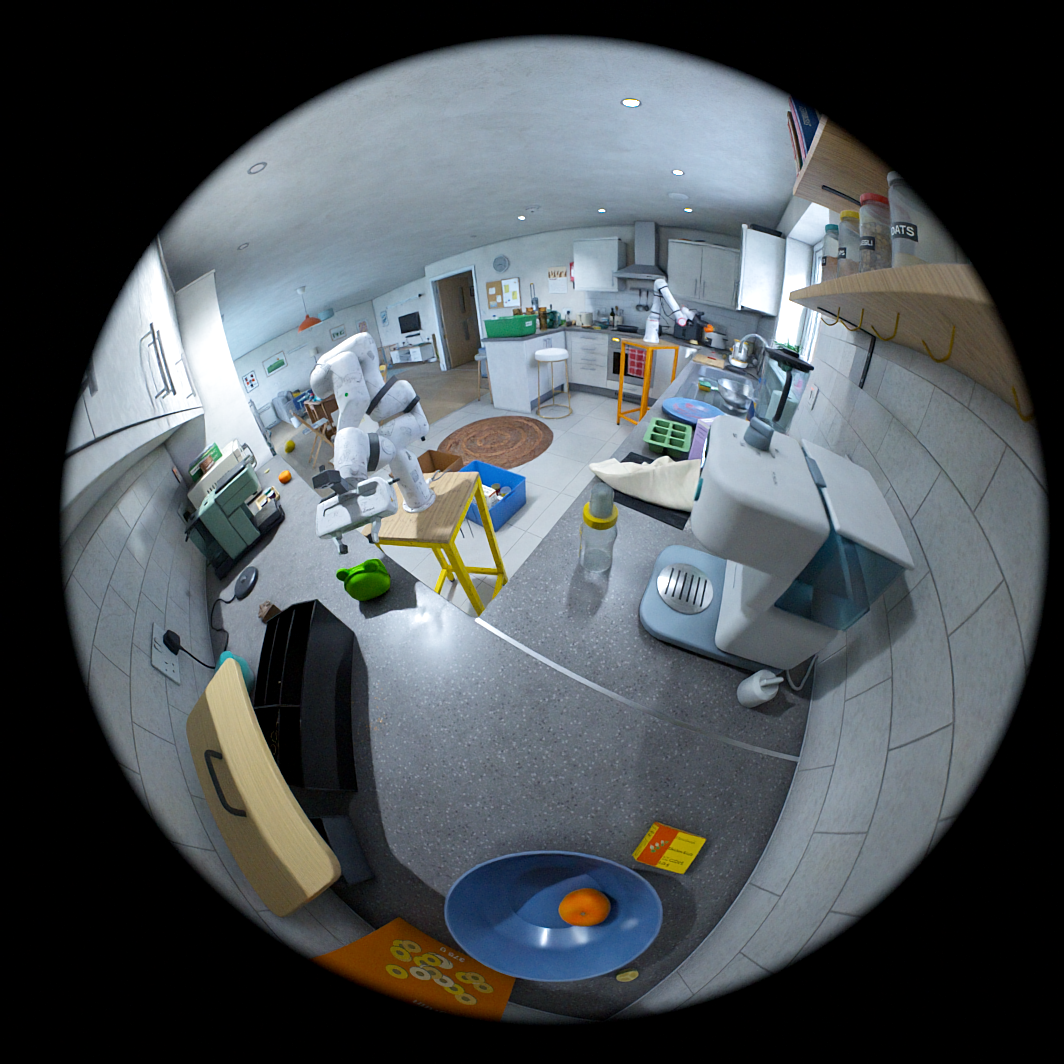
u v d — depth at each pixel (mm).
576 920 105
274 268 876
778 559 222
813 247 681
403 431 743
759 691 297
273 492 773
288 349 4511
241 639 389
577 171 854
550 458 2474
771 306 1263
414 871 163
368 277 2968
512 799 268
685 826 217
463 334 5091
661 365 2794
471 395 3844
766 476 225
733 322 2374
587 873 179
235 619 424
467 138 377
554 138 460
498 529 1885
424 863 178
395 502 503
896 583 201
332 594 502
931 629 106
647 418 990
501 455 2544
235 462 677
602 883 163
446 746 319
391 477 2436
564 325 3052
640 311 2894
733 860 152
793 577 224
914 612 147
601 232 2290
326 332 5275
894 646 165
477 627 460
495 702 371
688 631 404
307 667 280
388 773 276
